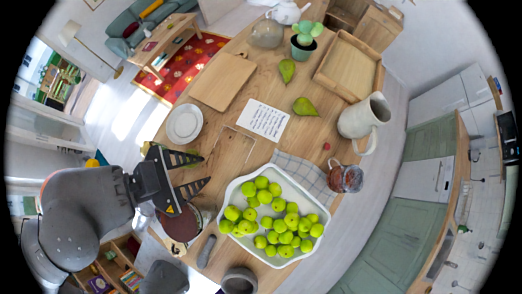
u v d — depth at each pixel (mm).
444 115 704
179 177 457
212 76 478
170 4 1195
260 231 428
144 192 148
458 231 356
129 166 1358
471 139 451
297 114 460
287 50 511
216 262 425
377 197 1318
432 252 401
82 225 73
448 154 609
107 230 125
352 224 1291
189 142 470
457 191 422
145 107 1437
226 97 467
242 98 485
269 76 495
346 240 1272
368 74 495
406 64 1149
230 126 475
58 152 902
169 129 459
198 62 1488
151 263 528
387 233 1002
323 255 1257
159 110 1428
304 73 498
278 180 441
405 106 1446
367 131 347
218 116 479
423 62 883
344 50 508
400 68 1286
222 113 480
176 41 1352
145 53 1067
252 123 475
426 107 1024
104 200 121
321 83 479
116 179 150
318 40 521
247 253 430
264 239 399
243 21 1581
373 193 1324
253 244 416
